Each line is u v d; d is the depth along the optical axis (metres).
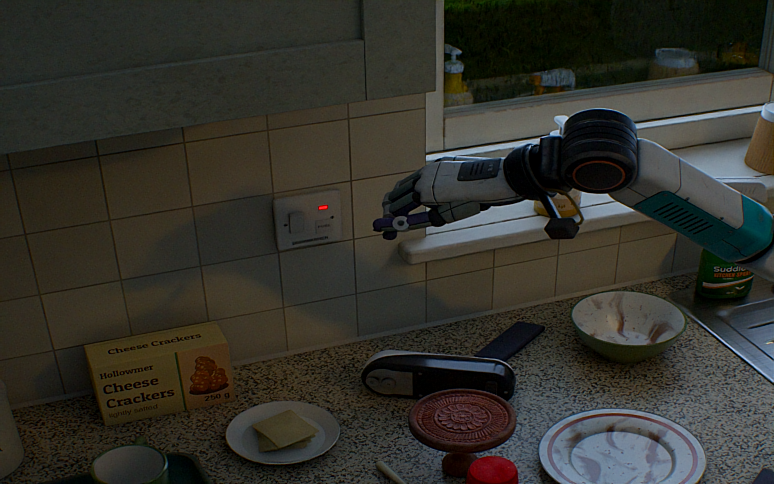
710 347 1.577
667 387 1.492
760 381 1.499
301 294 1.531
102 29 0.928
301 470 1.348
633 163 1.040
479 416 1.303
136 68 0.955
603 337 1.595
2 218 1.313
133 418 1.435
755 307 1.676
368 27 1.007
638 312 1.609
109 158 1.322
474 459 1.336
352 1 0.996
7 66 0.916
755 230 1.122
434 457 1.369
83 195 1.336
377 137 1.438
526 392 1.489
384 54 1.027
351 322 1.588
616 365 1.542
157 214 1.386
